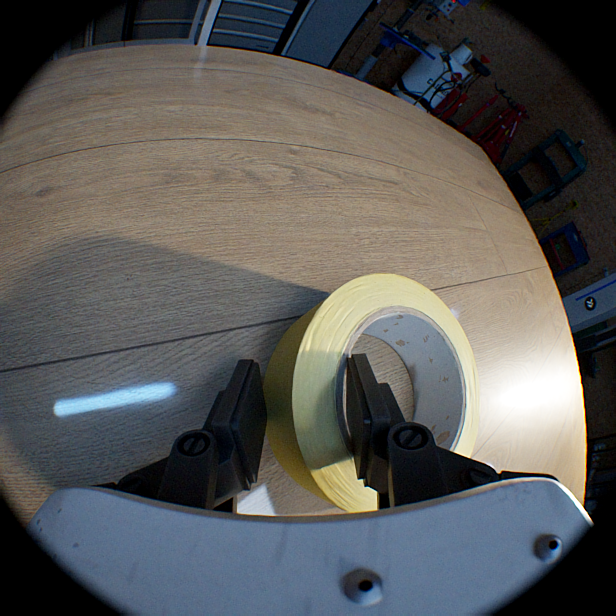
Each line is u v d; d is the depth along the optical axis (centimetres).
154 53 17.6
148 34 106.2
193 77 18.0
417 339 14.3
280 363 10.8
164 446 9.4
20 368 7.1
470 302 22.2
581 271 301.4
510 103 266.0
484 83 258.3
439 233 23.7
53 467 6.5
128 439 8.8
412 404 15.5
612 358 248.8
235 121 17.7
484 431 17.8
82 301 9.7
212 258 13.3
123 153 12.8
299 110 21.8
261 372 12.4
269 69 23.7
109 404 8.9
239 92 19.5
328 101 25.2
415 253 20.6
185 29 116.9
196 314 12.0
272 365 11.9
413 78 214.9
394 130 29.4
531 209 370.2
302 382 9.1
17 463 5.5
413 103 238.7
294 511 10.5
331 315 10.5
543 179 328.8
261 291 13.8
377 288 12.0
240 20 126.3
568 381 33.9
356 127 25.0
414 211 23.0
